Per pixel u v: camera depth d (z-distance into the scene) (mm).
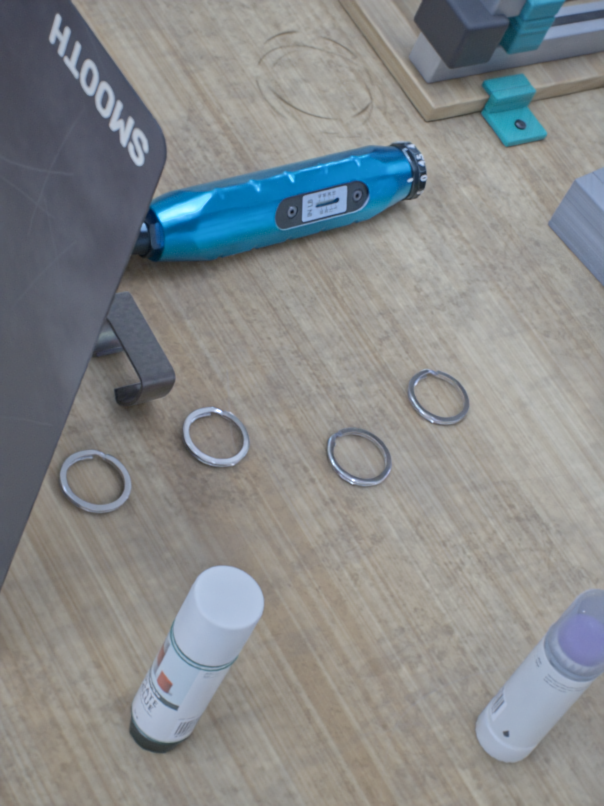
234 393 833
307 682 755
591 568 839
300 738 739
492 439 867
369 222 926
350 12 1015
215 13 983
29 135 564
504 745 754
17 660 719
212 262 876
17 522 644
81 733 709
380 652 776
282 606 773
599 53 1050
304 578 785
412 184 921
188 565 770
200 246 853
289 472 817
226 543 783
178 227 844
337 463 824
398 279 909
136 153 519
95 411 802
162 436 806
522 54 1009
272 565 784
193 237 848
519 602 815
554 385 900
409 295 905
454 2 951
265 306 870
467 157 979
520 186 979
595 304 944
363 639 777
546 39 1010
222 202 855
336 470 823
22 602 735
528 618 811
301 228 888
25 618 731
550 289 940
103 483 781
